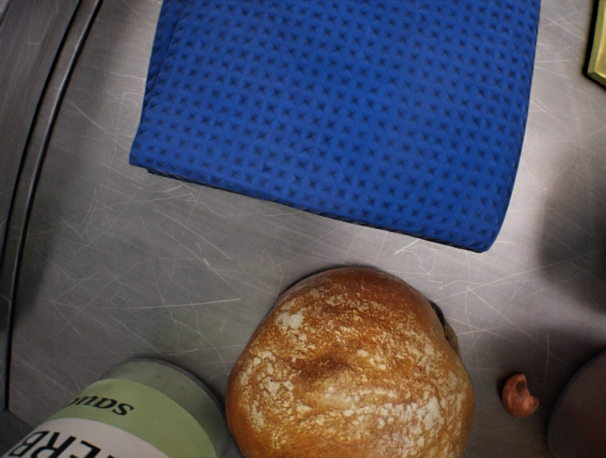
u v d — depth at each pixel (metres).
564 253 0.166
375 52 0.155
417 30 0.152
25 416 0.203
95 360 0.192
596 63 0.147
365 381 0.122
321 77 0.158
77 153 0.182
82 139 0.181
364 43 0.155
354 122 0.158
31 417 0.202
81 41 0.178
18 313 0.195
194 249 0.181
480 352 0.174
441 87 0.154
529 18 0.145
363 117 0.158
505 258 0.169
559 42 0.157
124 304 0.187
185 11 0.158
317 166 0.160
